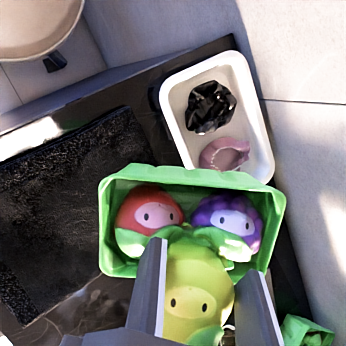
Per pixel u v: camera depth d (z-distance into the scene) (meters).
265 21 0.320
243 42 0.367
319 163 0.352
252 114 0.382
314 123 0.328
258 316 0.155
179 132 0.344
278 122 0.382
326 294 0.483
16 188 0.295
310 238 0.445
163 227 0.195
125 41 0.760
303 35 0.287
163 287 0.142
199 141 0.381
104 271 0.211
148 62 0.551
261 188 0.187
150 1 0.533
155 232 0.192
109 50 0.939
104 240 0.203
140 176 0.187
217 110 0.379
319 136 0.331
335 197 0.355
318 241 0.431
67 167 0.310
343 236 0.377
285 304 0.520
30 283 0.321
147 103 0.348
